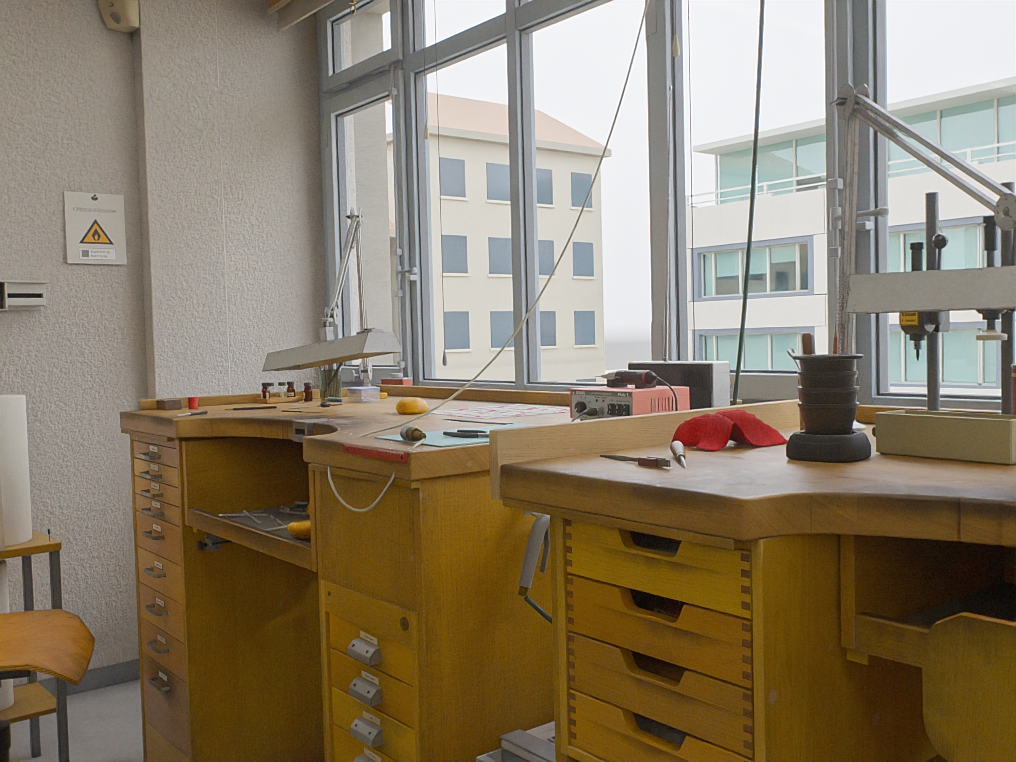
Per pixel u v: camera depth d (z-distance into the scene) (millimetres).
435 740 1553
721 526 1038
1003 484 1059
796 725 1066
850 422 1286
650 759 1166
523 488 1294
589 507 1196
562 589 1273
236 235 3612
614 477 1184
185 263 3416
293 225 3753
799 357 1289
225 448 2385
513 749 1590
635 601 1329
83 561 3300
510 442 1345
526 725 1670
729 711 1069
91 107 3289
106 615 3350
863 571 1098
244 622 2449
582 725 1258
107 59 3318
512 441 1347
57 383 3239
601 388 1929
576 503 1214
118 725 3003
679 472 1212
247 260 3640
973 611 1175
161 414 2462
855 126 1602
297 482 2506
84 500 3298
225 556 2415
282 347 3734
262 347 3683
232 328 3609
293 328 3760
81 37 3265
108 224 3321
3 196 3129
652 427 1519
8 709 2573
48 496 3228
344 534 1723
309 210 3793
